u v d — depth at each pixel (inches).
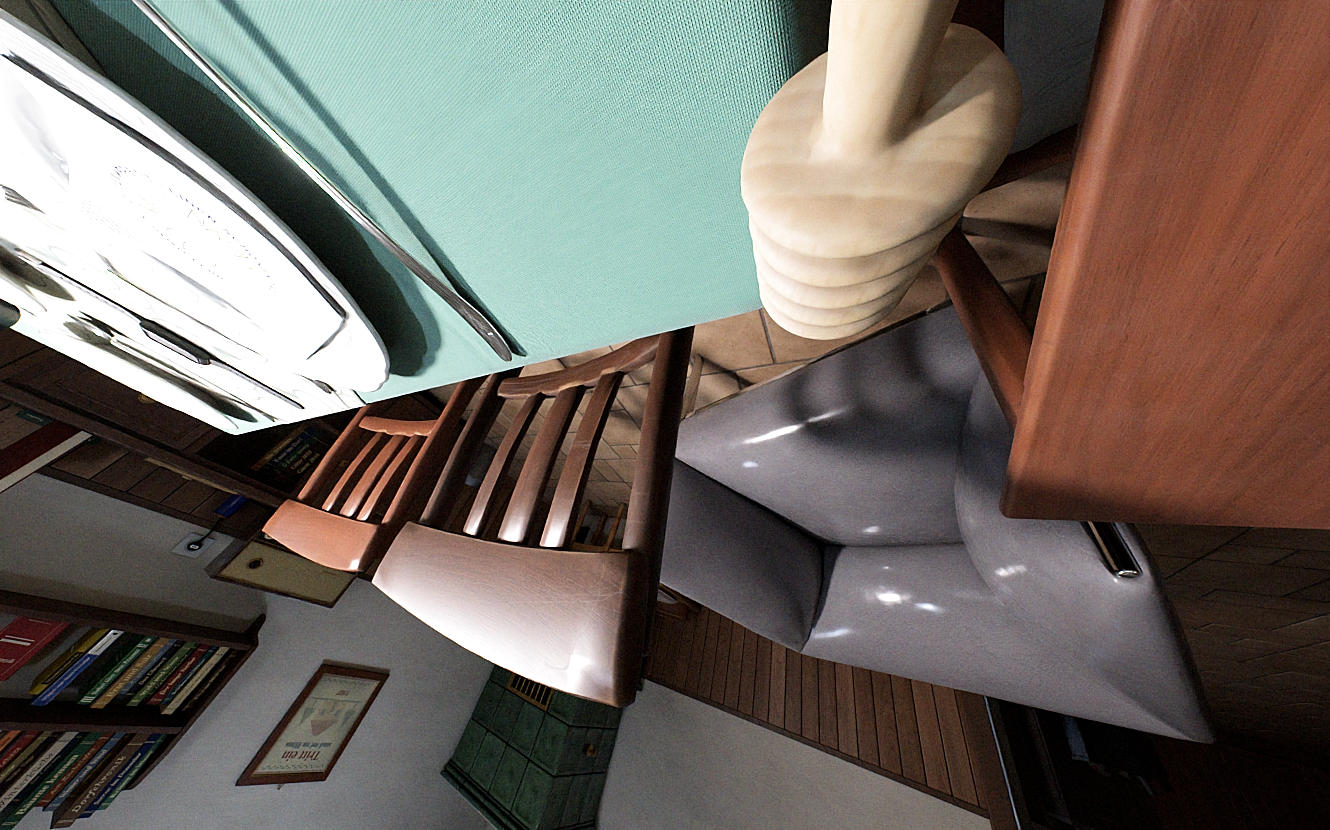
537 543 116.66
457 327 7.87
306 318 8.82
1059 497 9.03
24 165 6.79
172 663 50.44
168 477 54.87
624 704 6.79
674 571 28.82
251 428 24.39
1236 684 74.27
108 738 45.77
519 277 6.16
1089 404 6.80
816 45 4.15
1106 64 3.83
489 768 81.52
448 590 13.17
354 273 7.43
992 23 13.83
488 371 9.03
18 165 6.79
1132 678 15.74
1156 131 3.99
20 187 7.15
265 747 60.64
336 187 5.30
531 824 70.49
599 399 14.43
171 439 46.42
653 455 9.93
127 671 47.25
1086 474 8.18
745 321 38.87
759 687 86.50
